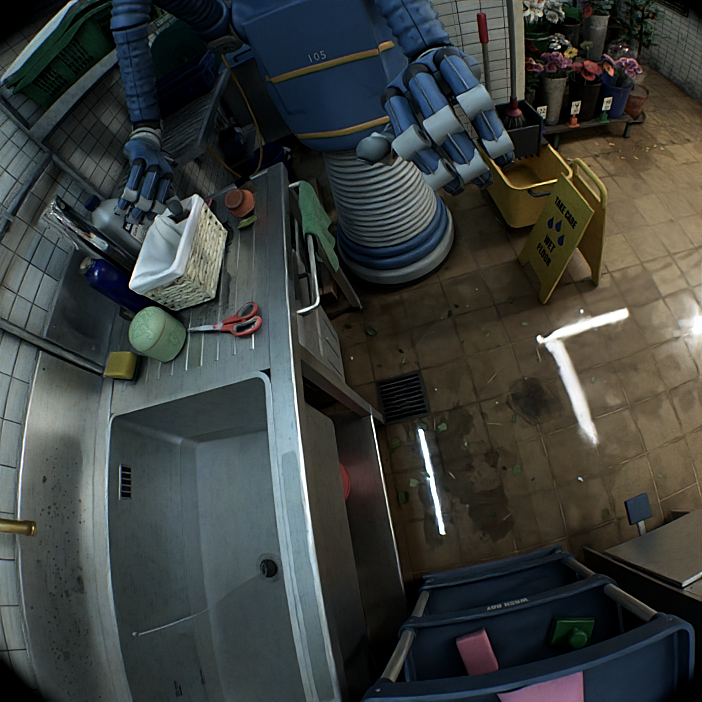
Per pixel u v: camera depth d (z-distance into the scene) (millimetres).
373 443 1133
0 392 494
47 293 666
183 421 796
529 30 1302
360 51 743
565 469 1088
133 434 764
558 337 1288
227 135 1749
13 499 451
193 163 1526
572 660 276
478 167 275
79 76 557
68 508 561
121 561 586
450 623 580
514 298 1415
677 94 1589
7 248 553
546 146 1271
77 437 651
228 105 1987
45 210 544
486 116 248
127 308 722
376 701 309
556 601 532
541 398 1219
